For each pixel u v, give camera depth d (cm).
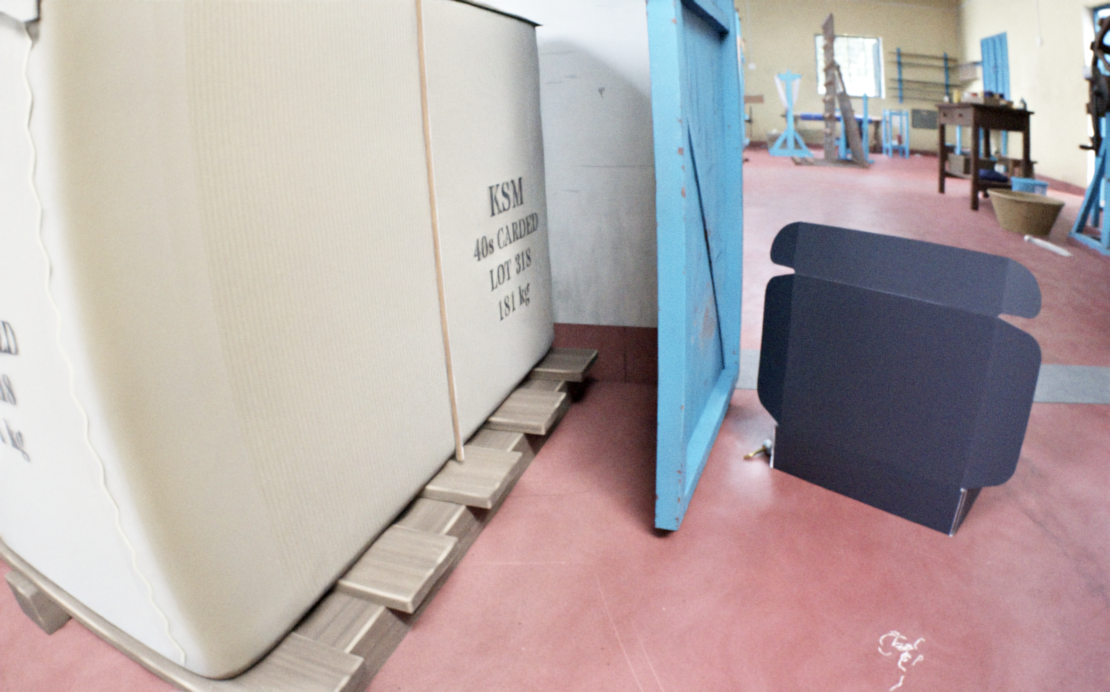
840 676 55.2
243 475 49.0
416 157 73.2
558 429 116.2
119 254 36.8
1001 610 57.3
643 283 127.1
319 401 59.0
